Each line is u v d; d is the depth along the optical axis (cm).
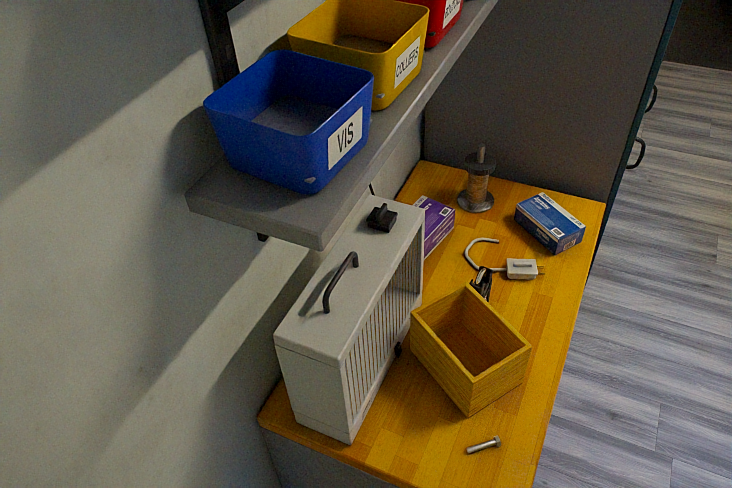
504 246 131.0
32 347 56.2
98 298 62.4
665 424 193.9
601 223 148.5
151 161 64.2
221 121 64.1
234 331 91.4
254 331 97.7
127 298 66.6
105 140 57.5
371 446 99.3
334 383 86.1
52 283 56.3
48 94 50.3
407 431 100.9
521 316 117.1
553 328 114.6
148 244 67.4
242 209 65.2
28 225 52.1
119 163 60.0
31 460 60.0
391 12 82.4
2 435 55.7
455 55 91.0
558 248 126.9
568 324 115.1
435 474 95.4
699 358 210.9
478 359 109.8
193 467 91.2
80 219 57.3
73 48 51.4
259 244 91.2
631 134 129.1
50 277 55.9
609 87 123.8
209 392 89.5
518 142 142.5
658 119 316.8
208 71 68.8
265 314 99.7
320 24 82.3
